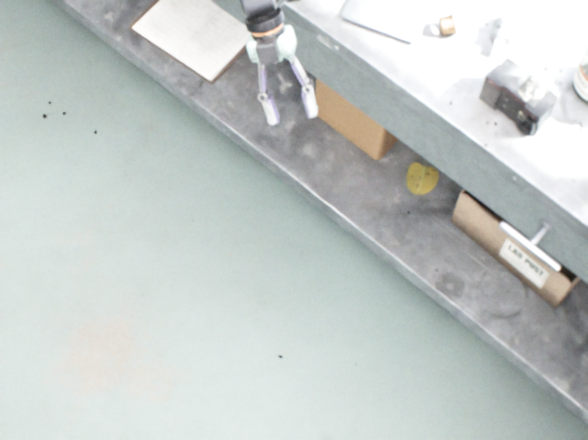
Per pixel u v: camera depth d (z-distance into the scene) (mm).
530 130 1412
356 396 2212
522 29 1496
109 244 2394
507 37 1463
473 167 1514
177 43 2309
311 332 2277
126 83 2566
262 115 2227
